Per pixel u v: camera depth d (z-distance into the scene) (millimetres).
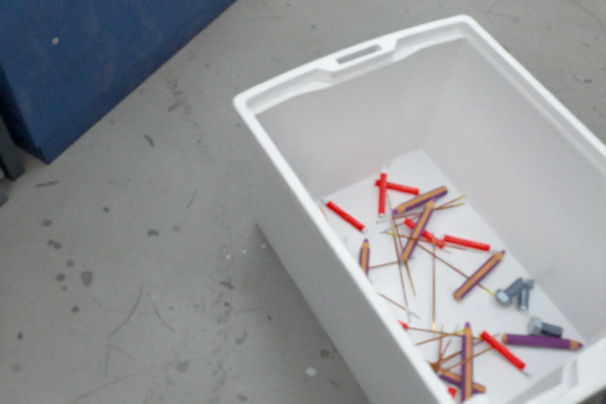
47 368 957
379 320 728
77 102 1142
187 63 1339
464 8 1515
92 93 1167
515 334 1025
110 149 1197
